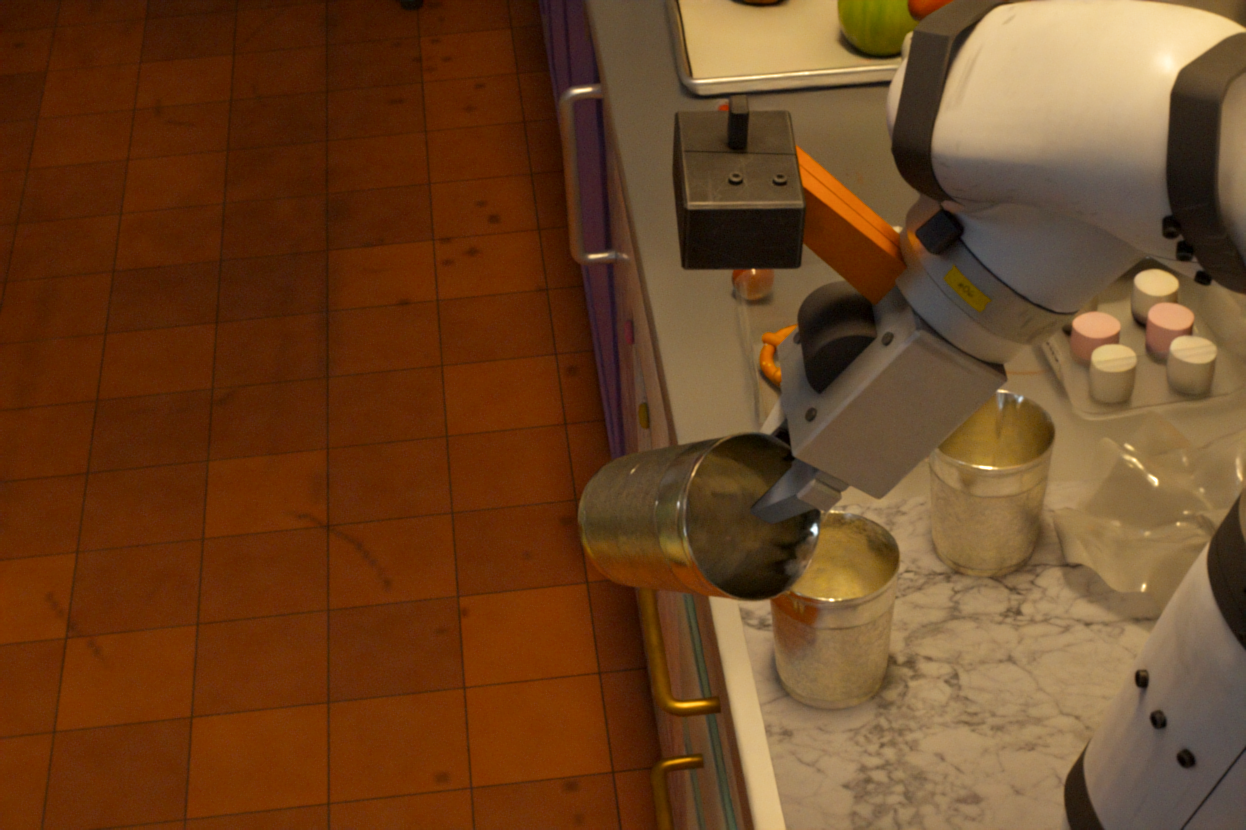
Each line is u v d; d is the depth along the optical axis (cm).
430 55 366.7
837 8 179.7
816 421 92.3
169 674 257.3
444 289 314.5
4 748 249.4
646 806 238.2
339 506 279.0
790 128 88.6
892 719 124.0
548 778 242.0
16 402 298.9
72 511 280.8
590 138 248.0
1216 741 69.4
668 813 159.3
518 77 359.7
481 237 324.3
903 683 126.1
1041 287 87.1
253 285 317.6
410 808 239.6
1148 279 149.7
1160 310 146.9
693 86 175.9
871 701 125.1
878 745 122.5
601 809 238.2
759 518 100.2
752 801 120.1
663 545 94.8
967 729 123.1
